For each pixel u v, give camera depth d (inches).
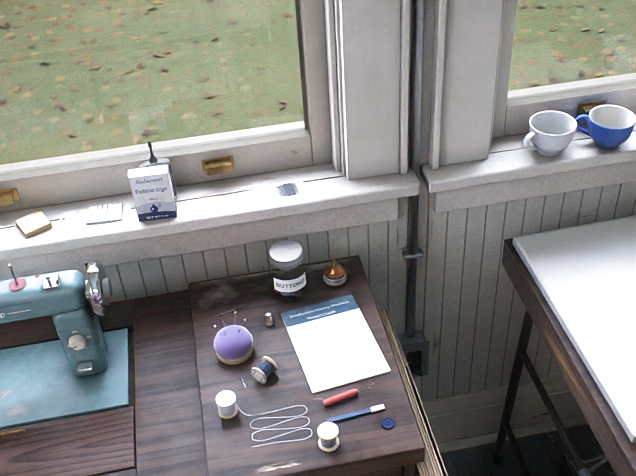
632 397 52.77
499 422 84.81
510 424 85.42
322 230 64.00
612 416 52.58
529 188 65.35
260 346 57.59
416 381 79.19
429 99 59.01
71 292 52.21
